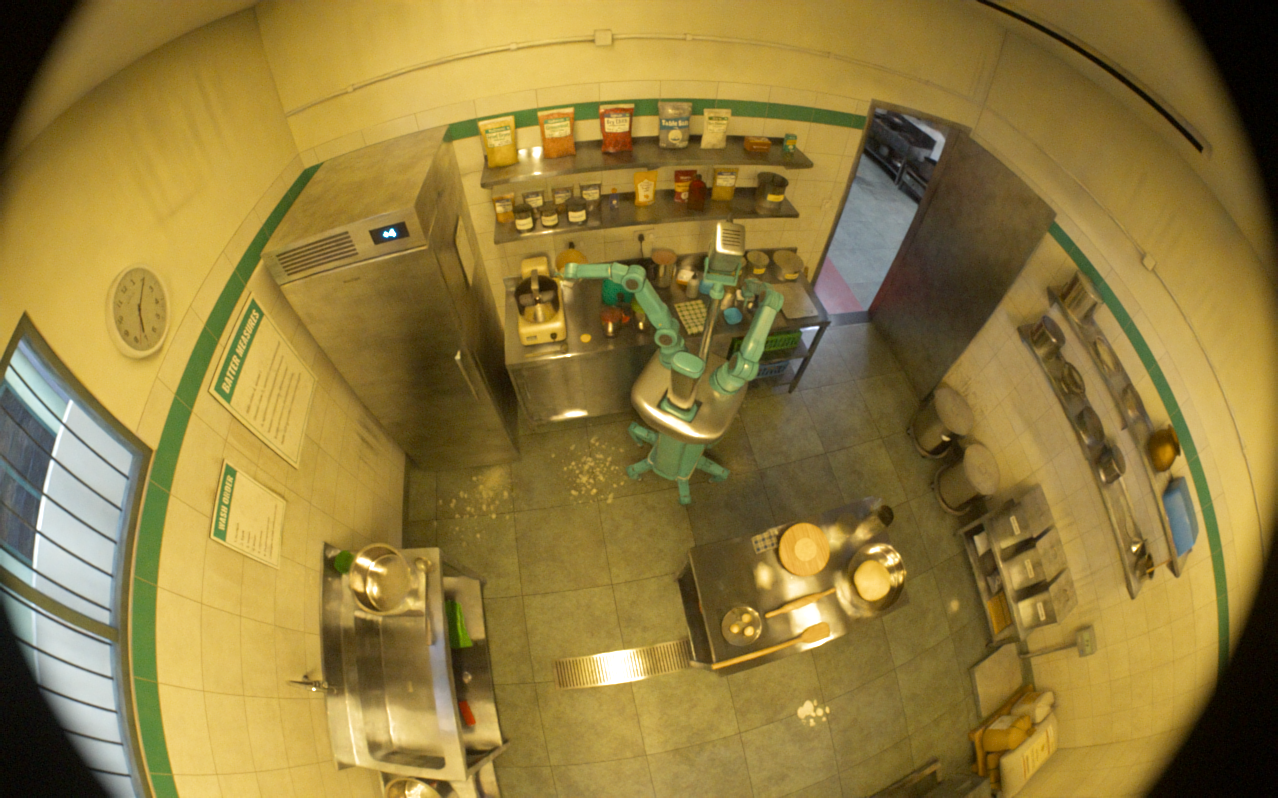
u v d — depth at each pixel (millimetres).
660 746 1796
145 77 393
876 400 3165
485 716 1740
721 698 1967
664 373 2071
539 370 2450
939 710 1684
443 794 1091
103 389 470
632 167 1853
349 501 1881
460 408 2217
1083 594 1315
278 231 1247
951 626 2041
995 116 1740
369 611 1391
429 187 1418
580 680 2044
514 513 2656
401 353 1786
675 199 2219
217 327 1035
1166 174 569
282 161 1397
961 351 2589
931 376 2974
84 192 304
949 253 2509
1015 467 2153
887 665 1967
